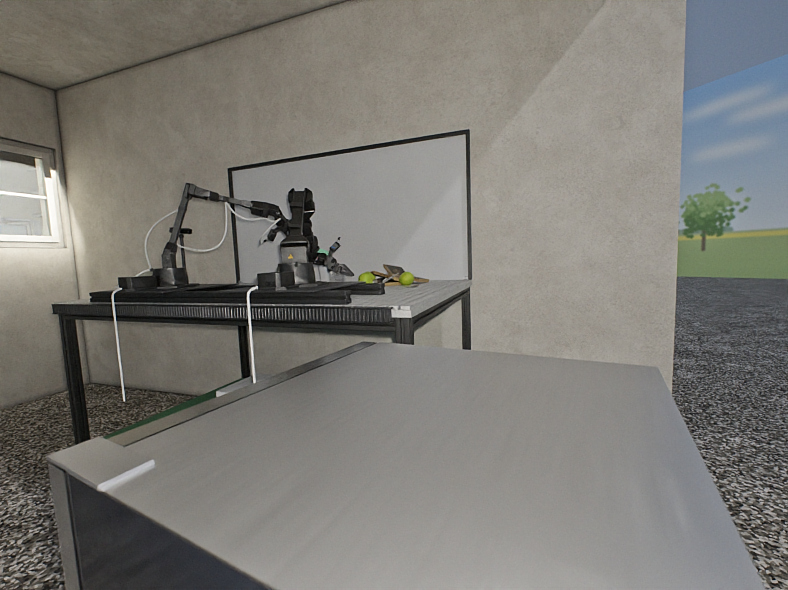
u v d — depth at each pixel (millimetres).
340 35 2280
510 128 2012
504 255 2093
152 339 3123
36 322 3082
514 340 2125
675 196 1795
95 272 3277
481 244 2130
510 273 2093
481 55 2021
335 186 2297
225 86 2604
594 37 1837
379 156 2173
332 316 1083
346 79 2297
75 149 3195
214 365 2918
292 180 2404
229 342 2841
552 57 1908
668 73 1752
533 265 2047
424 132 2171
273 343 2701
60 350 3243
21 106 2987
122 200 3067
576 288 1987
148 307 1359
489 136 2052
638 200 1849
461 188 2024
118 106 2971
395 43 2172
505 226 2075
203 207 2786
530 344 2097
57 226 3224
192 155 2769
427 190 2092
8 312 2911
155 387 3173
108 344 3321
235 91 2581
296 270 1286
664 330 1871
